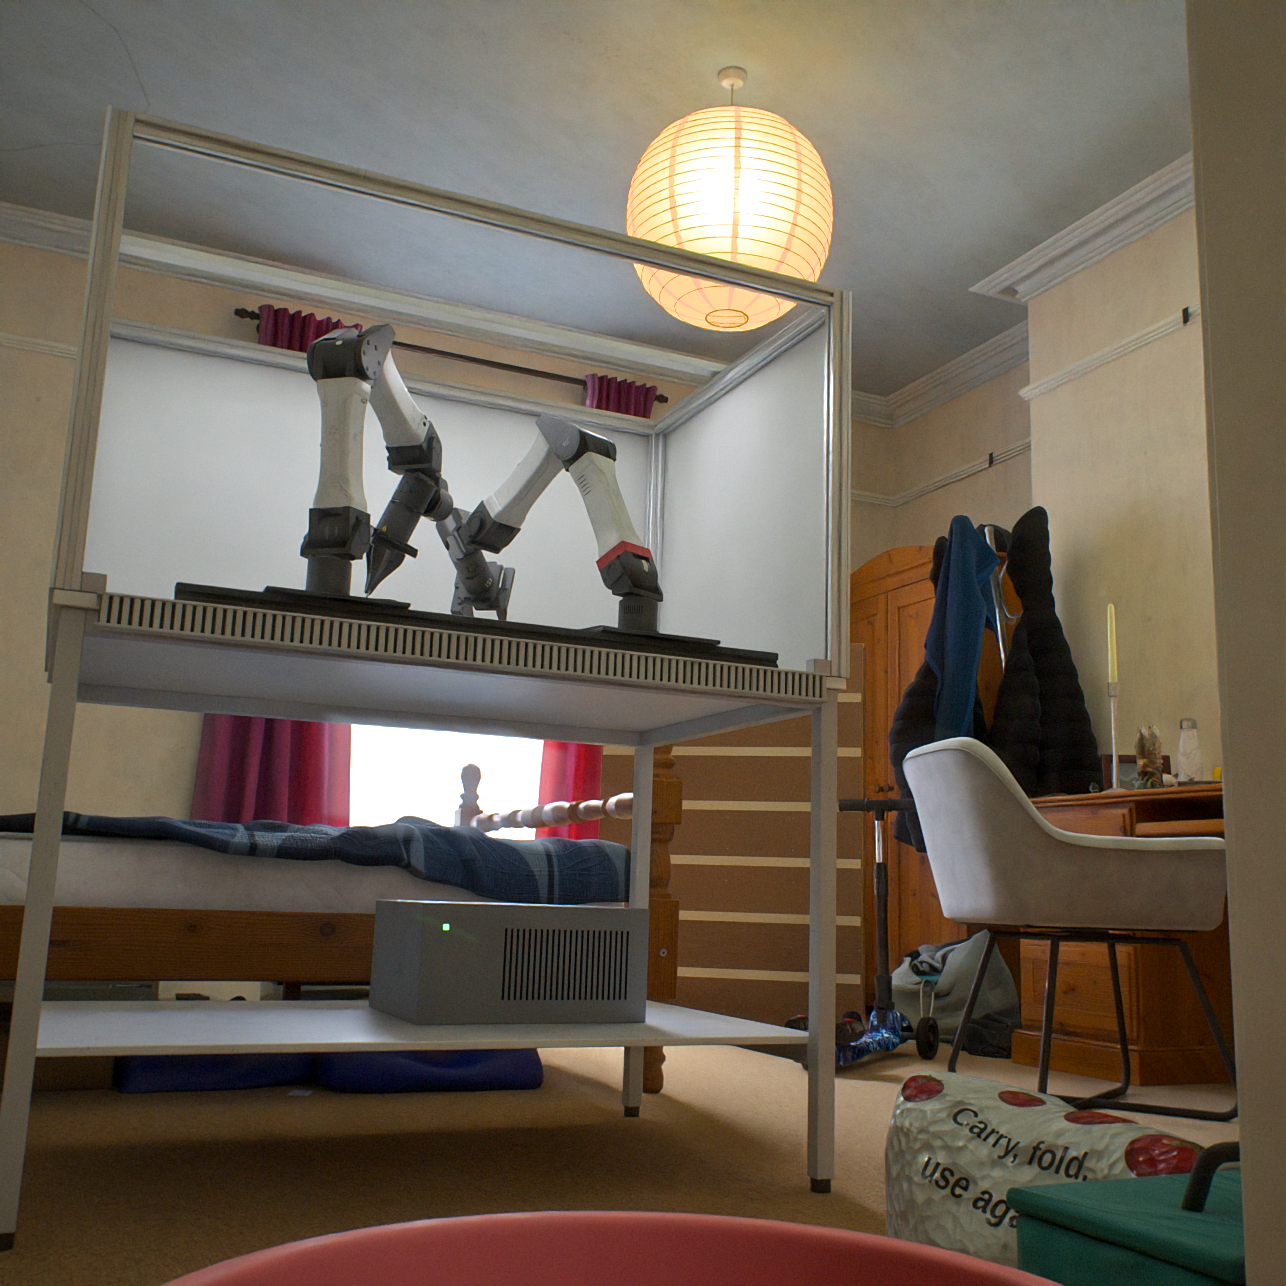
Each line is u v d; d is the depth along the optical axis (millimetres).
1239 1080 668
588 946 2167
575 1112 2669
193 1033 1821
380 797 5061
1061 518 4708
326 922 2741
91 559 2414
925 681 4597
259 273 2279
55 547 1681
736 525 2564
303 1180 1972
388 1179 1997
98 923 2560
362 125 4132
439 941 2067
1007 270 4914
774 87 3872
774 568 2407
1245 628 688
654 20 3594
